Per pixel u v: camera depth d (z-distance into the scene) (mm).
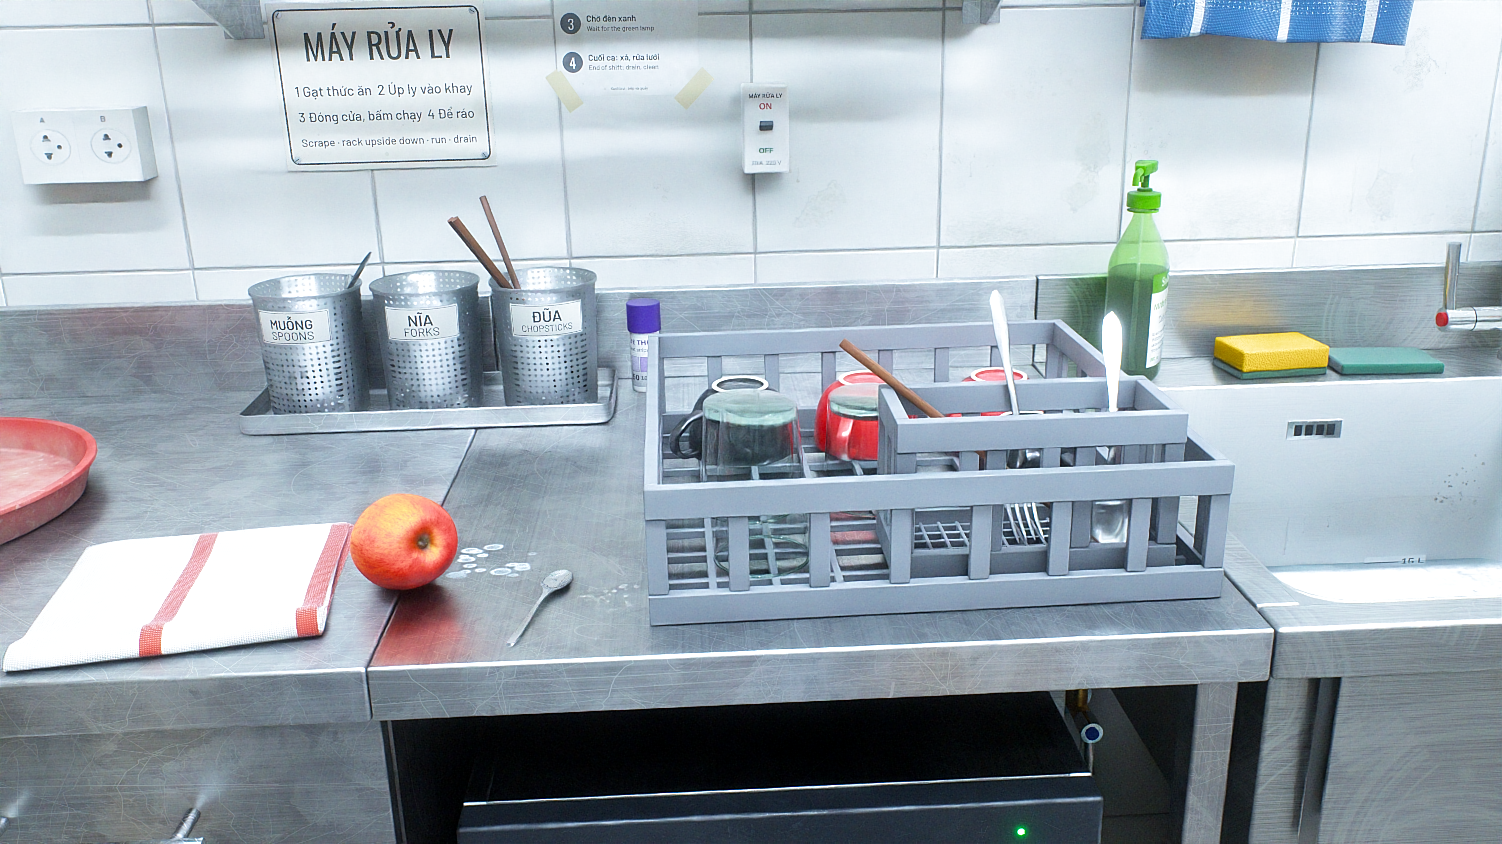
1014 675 853
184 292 1391
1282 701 901
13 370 1386
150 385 1399
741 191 1388
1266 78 1379
